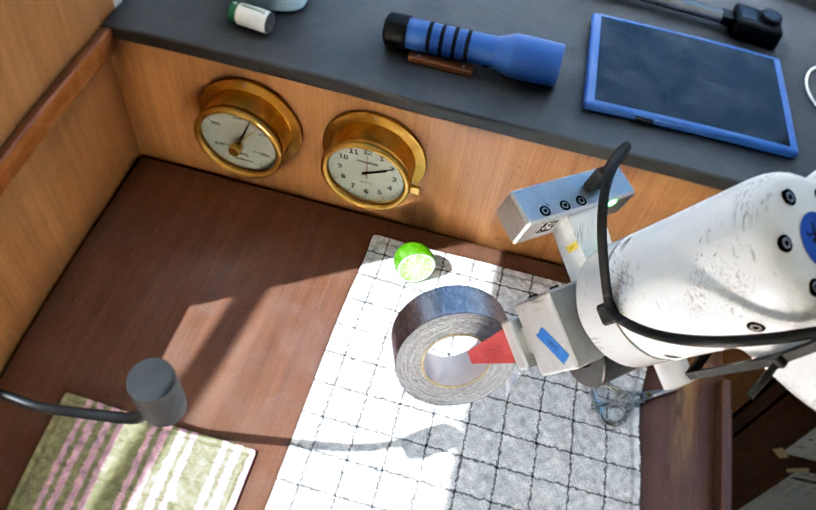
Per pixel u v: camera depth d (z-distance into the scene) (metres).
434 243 0.914
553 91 0.784
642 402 0.804
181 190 0.919
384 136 0.780
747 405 1.084
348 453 0.732
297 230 0.901
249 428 0.740
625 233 0.843
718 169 0.739
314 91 0.781
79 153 0.802
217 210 0.906
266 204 0.921
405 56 0.791
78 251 0.846
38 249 0.767
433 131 0.785
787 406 1.056
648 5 0.910
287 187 0.932
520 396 0.793
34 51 0.665
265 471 0.715
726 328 0.315
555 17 0.868
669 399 0.817
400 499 0.710
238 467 0.711
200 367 0.775
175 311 0.812
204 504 0.685
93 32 0.762
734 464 1.255
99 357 0.767
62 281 0.818
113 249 0.853
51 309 0.795
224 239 0.880
